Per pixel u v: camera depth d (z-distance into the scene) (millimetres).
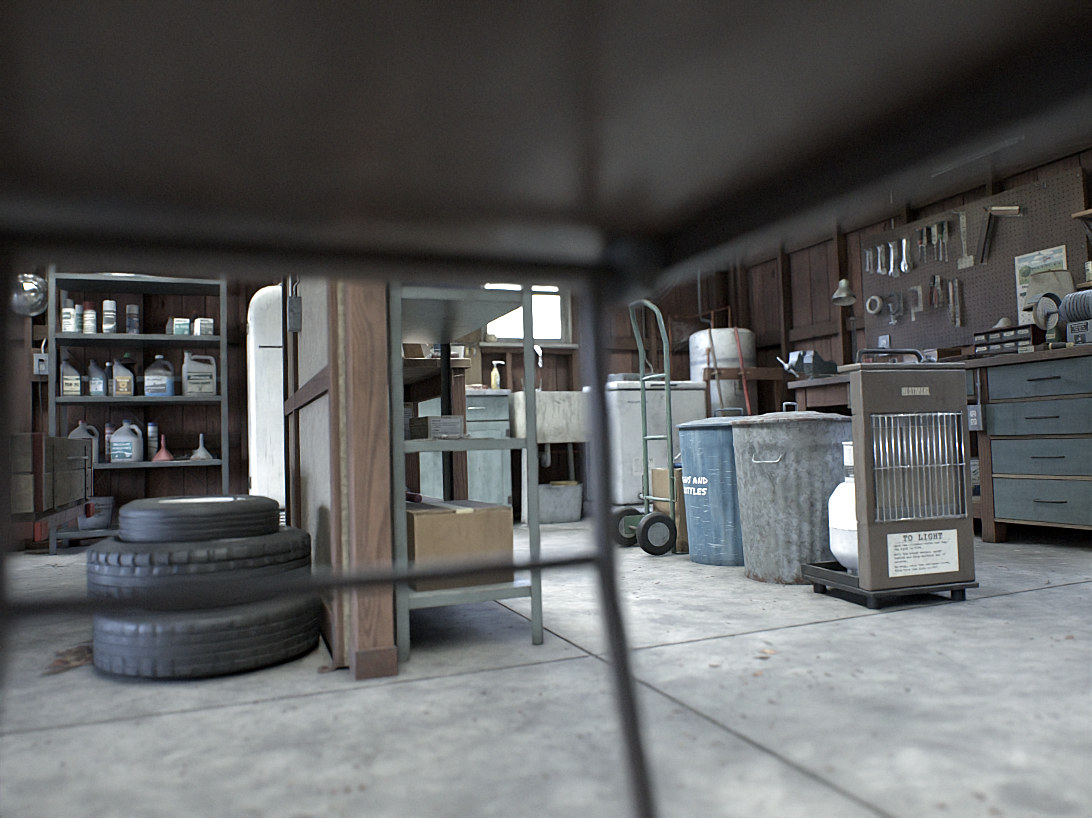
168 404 4891
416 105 405
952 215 4558
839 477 2881
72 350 4835
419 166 494
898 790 1187
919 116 436
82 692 1799
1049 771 1227
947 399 2499
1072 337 3446
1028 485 3550
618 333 6245
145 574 1868
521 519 5652
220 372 5150
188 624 1853
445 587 2115
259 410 4465
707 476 3369
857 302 5439
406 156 476
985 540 3759
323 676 1889
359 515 1869
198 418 5086
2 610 529
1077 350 3288
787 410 6006
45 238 537
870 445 2417
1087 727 1400
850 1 317
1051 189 3995
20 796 1247
